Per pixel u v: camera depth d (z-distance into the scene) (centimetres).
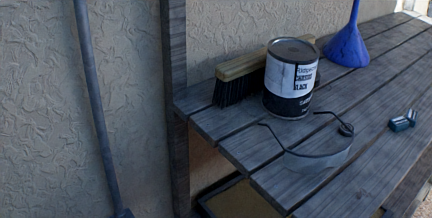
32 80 54.0
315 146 59.2
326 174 53.3
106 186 75.9
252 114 67.1
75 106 62.0
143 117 74.3
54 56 55.0
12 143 56.1
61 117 61.0
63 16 53.0
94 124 66.7
